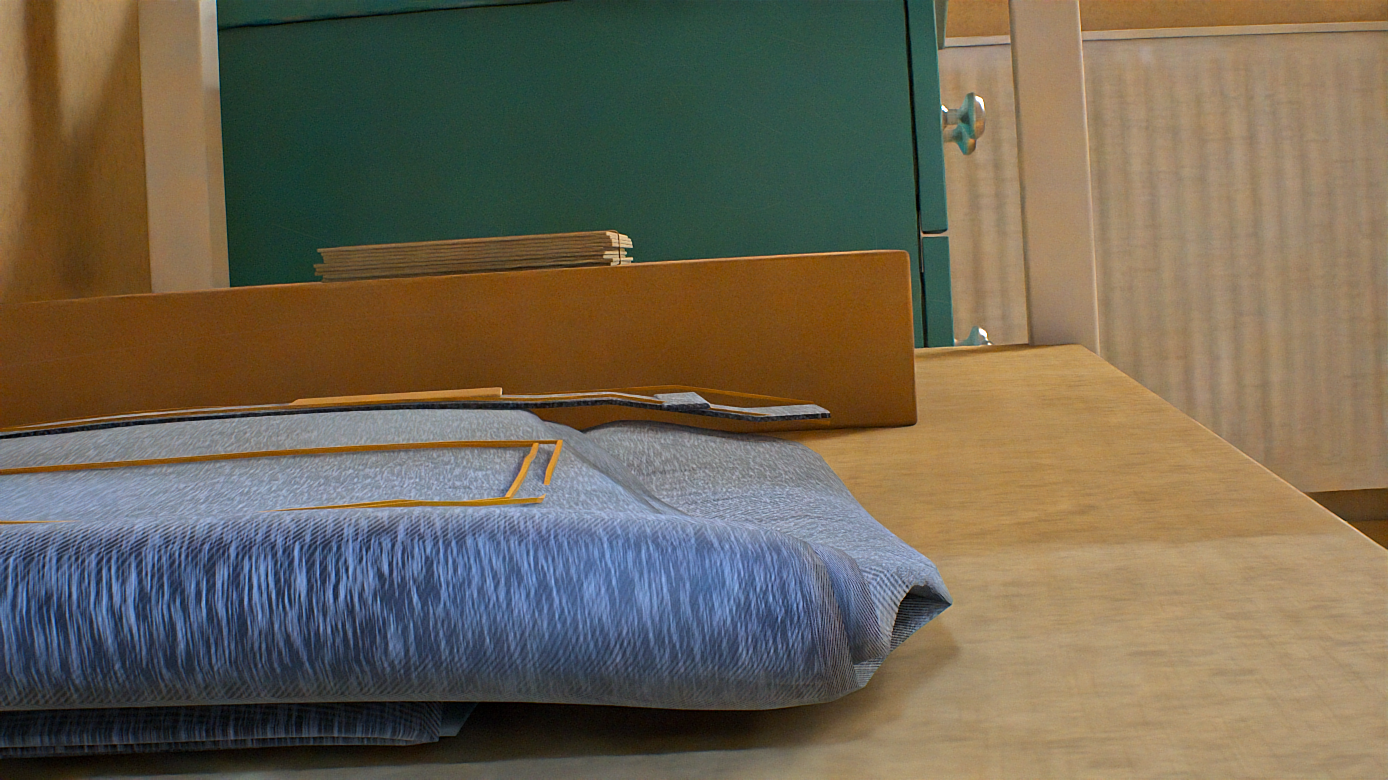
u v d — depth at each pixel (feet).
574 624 0.926
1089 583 1.400
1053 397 3.051
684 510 1.433
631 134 5.239
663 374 2.726
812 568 0.943
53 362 2.772
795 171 5.209
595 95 5.241
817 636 0.935
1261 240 9.740
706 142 5.224
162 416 1.889
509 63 5.255
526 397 1.967
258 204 5.332
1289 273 9.735
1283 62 9.683
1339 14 10.051
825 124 5.196
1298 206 9.729
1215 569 1.421
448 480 1.438
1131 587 1.372
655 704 0.972
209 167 4.719
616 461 1.650
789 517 1.337
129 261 5.100
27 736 0.962
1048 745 0.956
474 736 1.045
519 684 0.943
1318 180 9.703
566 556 0.933
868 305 2.706
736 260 2.716
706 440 1.858
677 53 5.218
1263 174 9.718
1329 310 9.744
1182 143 9.743
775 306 2.713
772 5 5.190
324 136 5.307
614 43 5.230
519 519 0.957
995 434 2.521
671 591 0.929
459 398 1.904
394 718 0.991
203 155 4.696
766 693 0.952
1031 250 4.547
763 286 2.713
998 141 9.824
